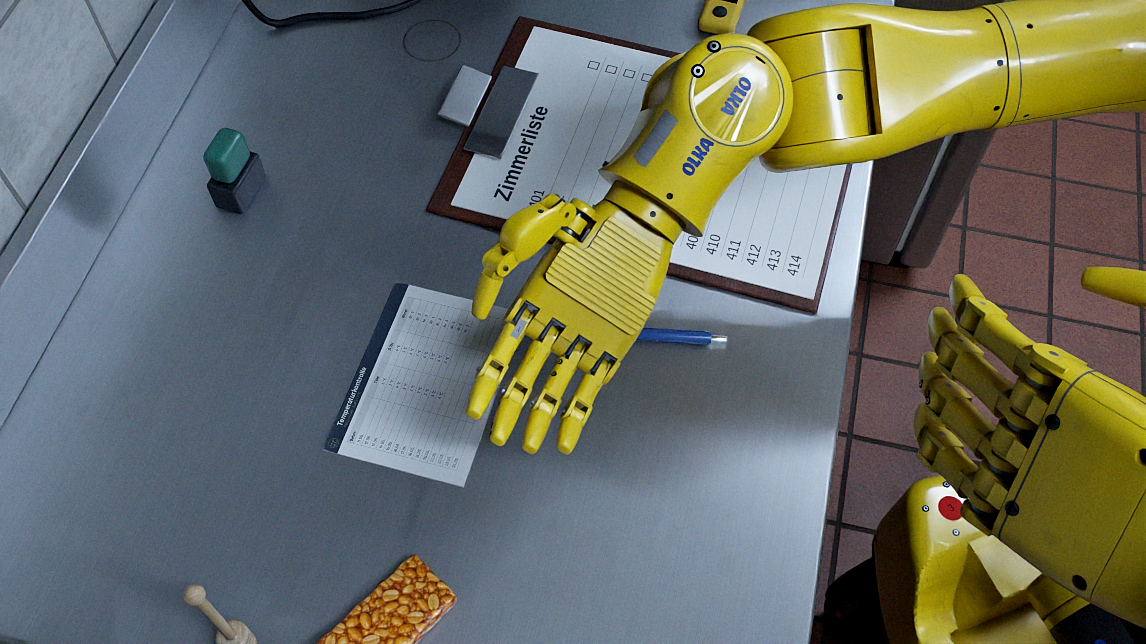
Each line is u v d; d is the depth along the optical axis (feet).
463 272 2.872
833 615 4.924
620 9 3.364
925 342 6.035
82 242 2.809
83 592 2.436
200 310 2.809
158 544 2.493
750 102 2.209
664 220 2.282
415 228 2.943
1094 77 2.305
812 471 2.590
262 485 2.566
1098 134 6.795
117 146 2.876
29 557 2.476
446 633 2.393
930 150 5.323
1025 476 1.405
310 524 2.518
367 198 2.993
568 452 2.240
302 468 2.589
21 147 2.610
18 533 2.505
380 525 2.518
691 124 2.198
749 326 2.791
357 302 2.823
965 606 4.156
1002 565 4.110
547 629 2.398
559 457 2.606
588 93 3.167
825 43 2.268
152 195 2.996
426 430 2.634
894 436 5.745
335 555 2.481
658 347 2.759
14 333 2.611
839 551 5.426
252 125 3.123
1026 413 1.400
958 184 5.473
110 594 2.434
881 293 6.196
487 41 3.294
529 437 2.206
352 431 2.632
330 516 2.528
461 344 2.755
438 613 2.371
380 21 3.334
